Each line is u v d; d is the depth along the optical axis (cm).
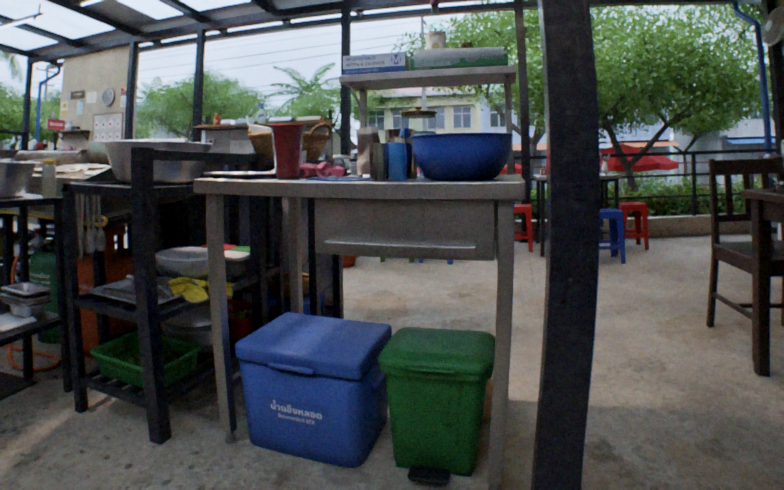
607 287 278.1
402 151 118.5
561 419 79.3
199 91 607.8
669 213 534.4
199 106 607.4
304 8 567.3
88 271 166.5
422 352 109.6
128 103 646.4
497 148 105.7
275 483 100.9
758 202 144.3
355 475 105.7
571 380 79.7
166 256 169.6
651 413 124.4
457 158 104.5
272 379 116.0
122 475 99.1
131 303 127.6
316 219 113.3
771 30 380.1
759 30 432.8
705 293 238.7
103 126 676.0
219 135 595.1
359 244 106.2
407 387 107.2
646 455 104.9
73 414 123.8
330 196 109.7
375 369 122.1
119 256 184.1
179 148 150.5
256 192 115.6
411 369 104.0
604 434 116.7
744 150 422.3
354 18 620.8
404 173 117.5
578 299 80.9
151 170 123.0
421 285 314.4
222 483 99.3
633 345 180.1
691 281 267.2
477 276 334.9
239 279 178.2
